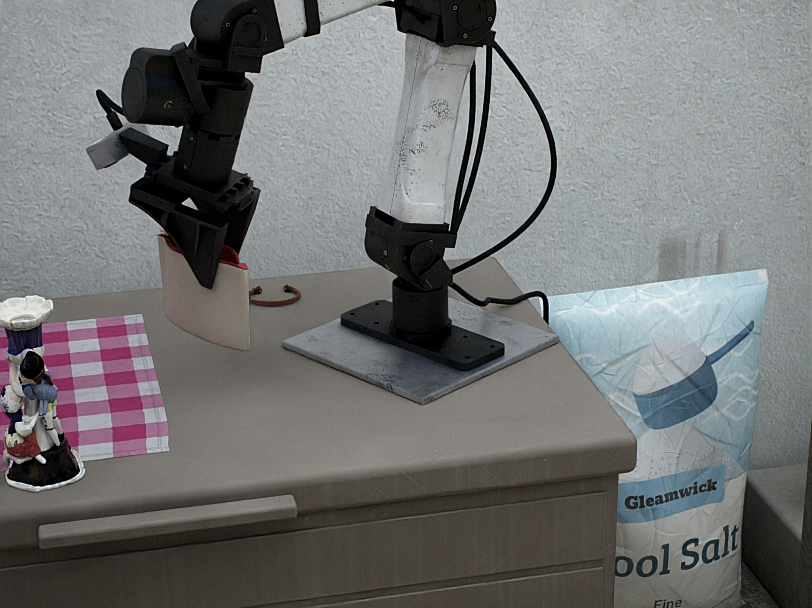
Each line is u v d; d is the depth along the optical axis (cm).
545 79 213.2
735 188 225.2
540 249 222.0
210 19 158.1
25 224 205.0
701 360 210.4
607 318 207.5
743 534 243.5
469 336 183.1
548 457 162.6
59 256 207.5
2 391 154.5
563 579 169.8
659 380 210.0
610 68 214.6
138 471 159.0
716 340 210.6
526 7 209.0
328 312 195.0
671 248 226.4
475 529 165.2
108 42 199.0
